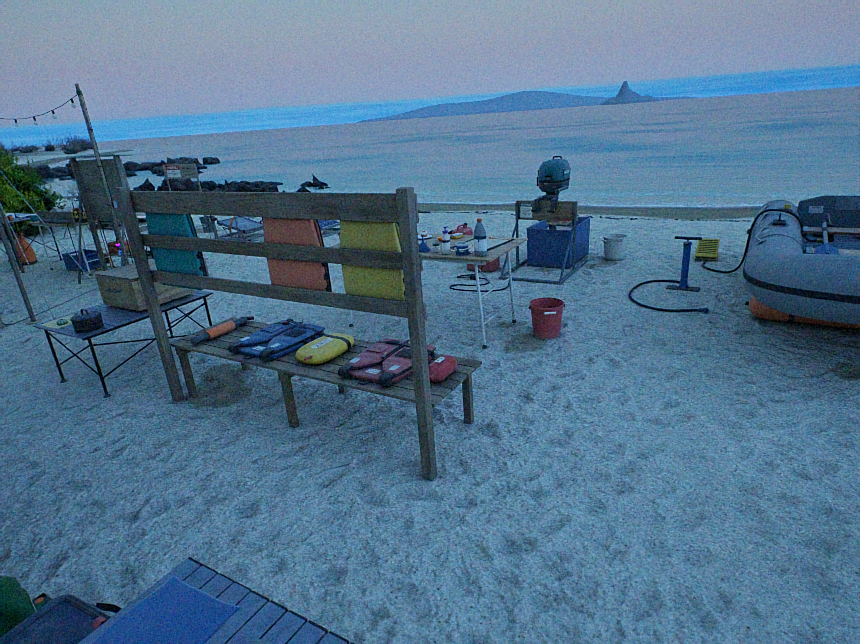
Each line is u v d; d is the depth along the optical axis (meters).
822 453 2.846
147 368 4.502
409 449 3.140
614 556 2.294
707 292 5.308
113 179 6.828
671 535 2.383
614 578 2.188
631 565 2.243
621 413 3.347
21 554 2.550
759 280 3.858
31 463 3.275
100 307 4.489
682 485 2.686
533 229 6.439
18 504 2.908
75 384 4.302
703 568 2.204
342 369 3.078
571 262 6.433
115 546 2.557
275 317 5.493
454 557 2.350
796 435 3.010
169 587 1.367
